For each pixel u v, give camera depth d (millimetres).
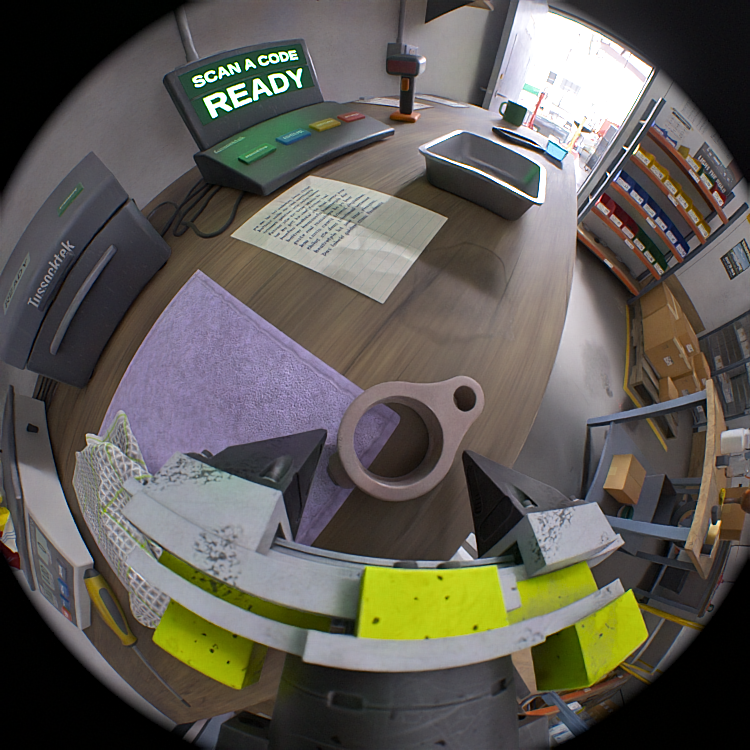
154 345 140
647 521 495
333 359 143
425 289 160
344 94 355
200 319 147
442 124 310
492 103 642
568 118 1863
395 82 395
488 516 80
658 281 938
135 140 108
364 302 155
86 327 102
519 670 80
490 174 229
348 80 312
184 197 214
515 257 178
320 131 199
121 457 87
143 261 135
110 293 116
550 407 1071
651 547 679
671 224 583
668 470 899
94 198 52
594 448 999
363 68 289
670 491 533
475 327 153
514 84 557
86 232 62
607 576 689
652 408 573
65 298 68
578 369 1145
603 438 1016
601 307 1321
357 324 150
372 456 125
